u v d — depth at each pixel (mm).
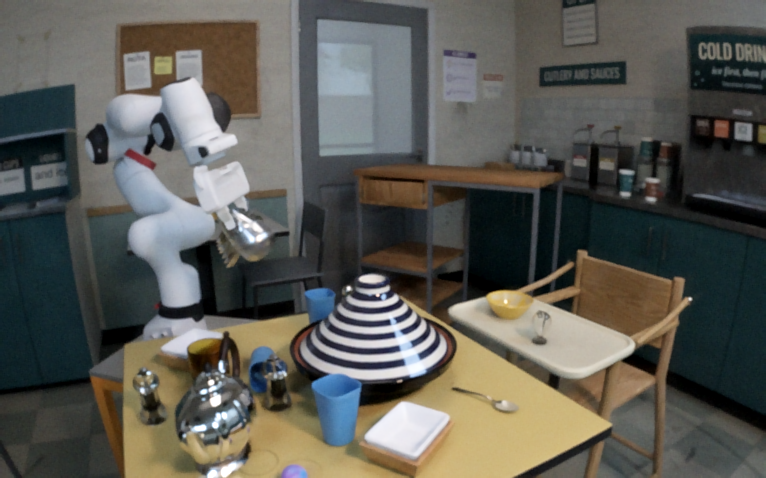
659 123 2578
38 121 2183
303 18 2786
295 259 2820
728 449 1605
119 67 2338
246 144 2821
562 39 3118
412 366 809
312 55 2874
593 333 1093
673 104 2463
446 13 3228
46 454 1604
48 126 2221
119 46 2306
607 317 1368
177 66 2500
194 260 2824
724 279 1795
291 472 607
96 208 2468
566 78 3169
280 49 2771
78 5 2134
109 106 1104
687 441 1715
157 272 1184
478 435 740
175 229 1164
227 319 1494
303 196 3075
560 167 3355
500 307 1161
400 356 811
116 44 2314
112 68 2340
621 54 2726
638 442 1761
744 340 1717
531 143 3596
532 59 3438
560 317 1195
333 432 702
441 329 980
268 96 2811
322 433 750
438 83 3333
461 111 3477
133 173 1213
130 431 722
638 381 1229
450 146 3502
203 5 2487
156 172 2608
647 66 2574
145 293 2721
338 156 3127
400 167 2750
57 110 2225
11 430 1704
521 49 3520
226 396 640
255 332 1133
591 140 2933
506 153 3764
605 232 2382
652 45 2504
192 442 570
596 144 2880
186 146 893
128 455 660
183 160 2667
